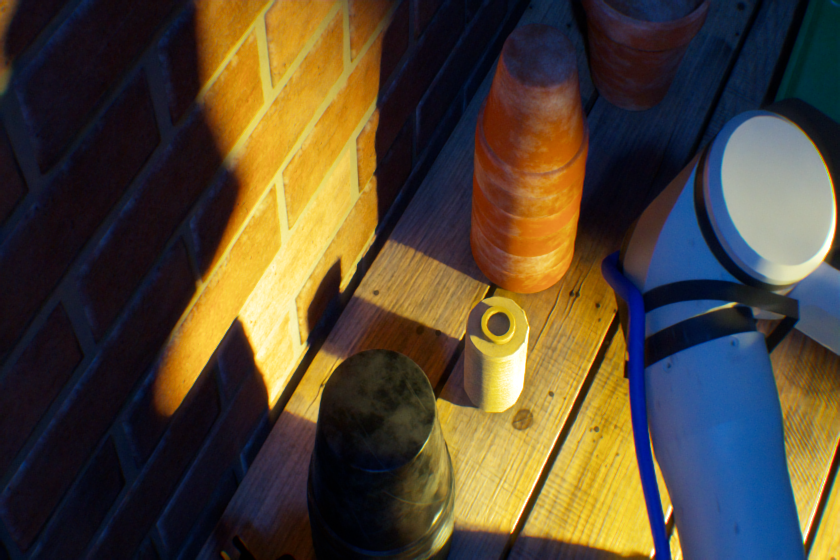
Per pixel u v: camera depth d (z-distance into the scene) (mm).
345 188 1131
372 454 926
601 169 1290
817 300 644
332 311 1207
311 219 1082
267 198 983
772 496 591
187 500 1044
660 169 1290
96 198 752
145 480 953
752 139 605
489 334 1081
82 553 901
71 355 790
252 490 1106
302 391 1157
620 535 1083
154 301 866
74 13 665
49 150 685
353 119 1088
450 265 1229
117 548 947
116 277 807
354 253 1206
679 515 612
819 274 636
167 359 915
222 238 932
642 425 621
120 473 912
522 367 1111
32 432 779
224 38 825
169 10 750
